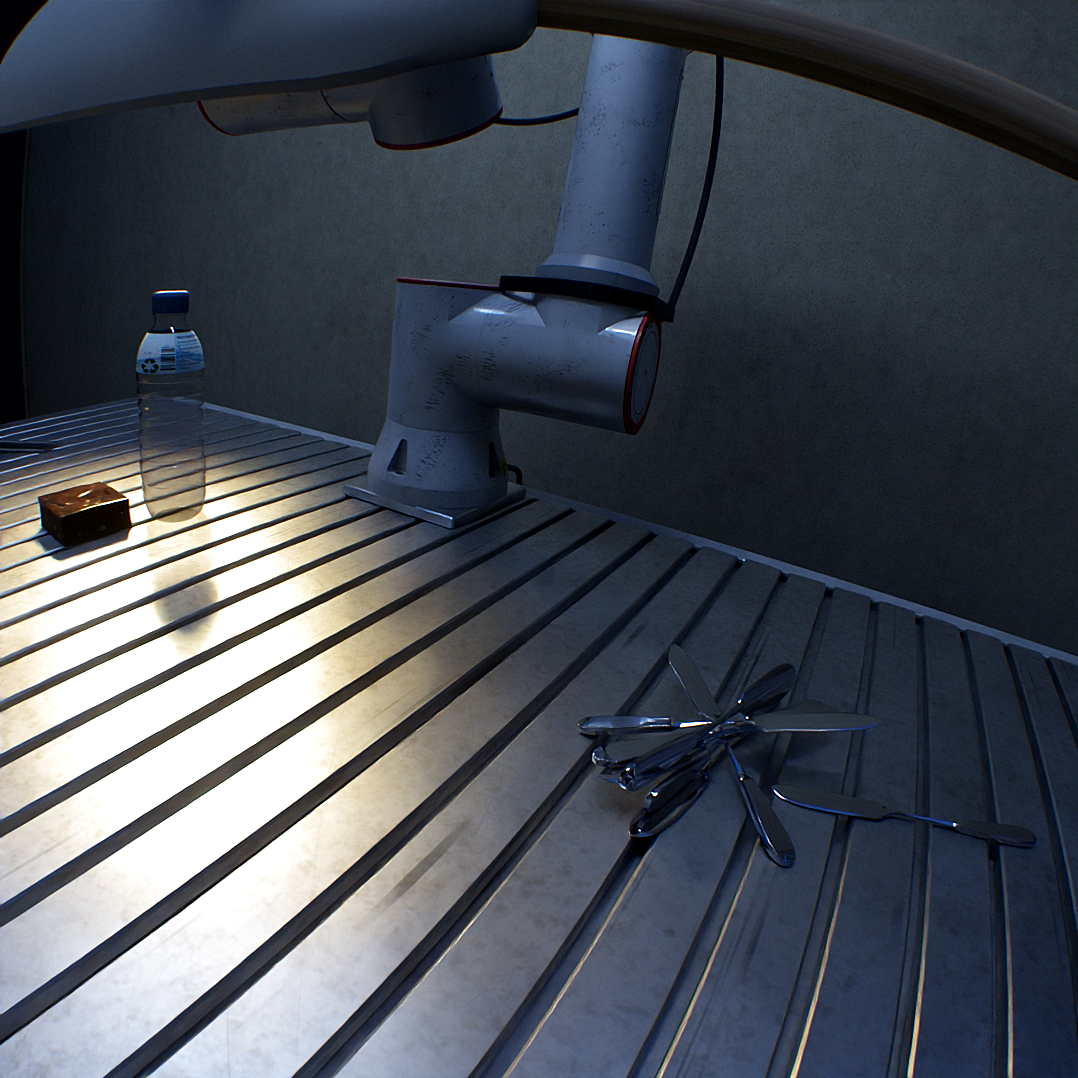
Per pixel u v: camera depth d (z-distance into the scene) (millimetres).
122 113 1356
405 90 296
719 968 236
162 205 1369
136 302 1512
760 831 305
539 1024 208
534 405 602
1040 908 259
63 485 617
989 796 354
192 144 1269
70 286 1660
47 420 857
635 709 424
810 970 247
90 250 1563
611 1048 200
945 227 731
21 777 261
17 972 173
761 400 927
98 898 216
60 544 493
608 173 523
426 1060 188
